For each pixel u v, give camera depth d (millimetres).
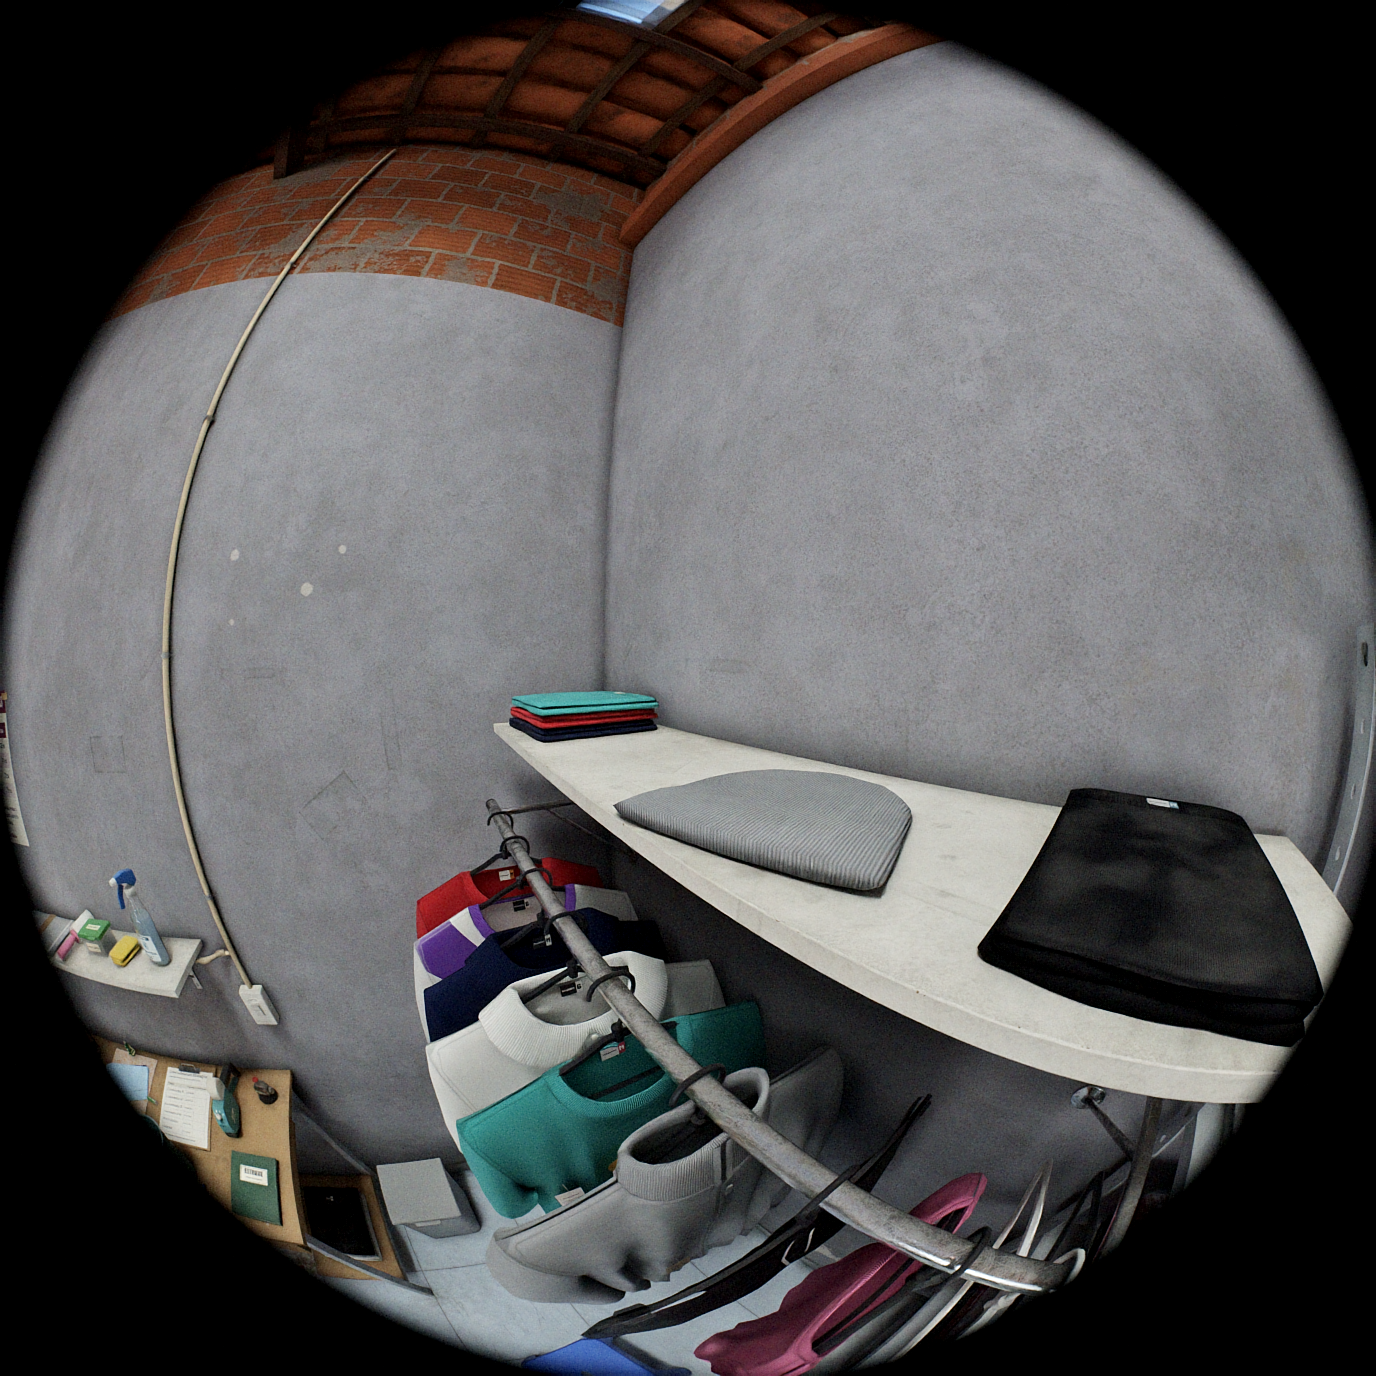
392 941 689
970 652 352
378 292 498
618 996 295
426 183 398
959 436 327
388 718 712
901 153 200
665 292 760
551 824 956
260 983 432
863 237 333
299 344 417
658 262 788
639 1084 370
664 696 803
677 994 500
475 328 696
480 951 450
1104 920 95
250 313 273
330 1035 525
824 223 373
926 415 352
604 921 575
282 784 555
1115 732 233
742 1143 153
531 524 880
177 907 312
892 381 375
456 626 795
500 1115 228
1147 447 168
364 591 660
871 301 364
